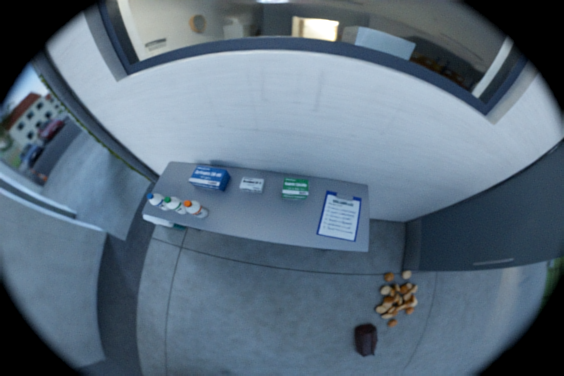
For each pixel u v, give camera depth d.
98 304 0.964
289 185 0.859
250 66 0.369
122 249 1.443
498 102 0.191
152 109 0.556
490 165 0.453
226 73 0.397
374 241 1.587
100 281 1.163
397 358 0.763
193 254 1.500
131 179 1.938
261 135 0.707
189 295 1.278
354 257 1.511
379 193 1.078
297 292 1.348
